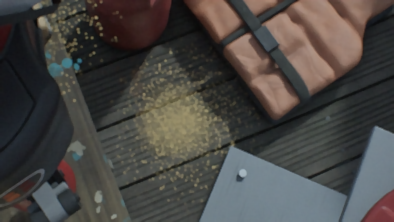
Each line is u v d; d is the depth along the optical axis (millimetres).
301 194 1382
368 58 1488
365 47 1495
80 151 579
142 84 1428
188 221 1362
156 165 1385
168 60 1447
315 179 1406
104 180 574
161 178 1380
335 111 1450
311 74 1380
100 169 576
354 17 1422
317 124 1439
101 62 1432
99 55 1436
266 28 1380
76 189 570
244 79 1384
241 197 1370
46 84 180
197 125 1414
